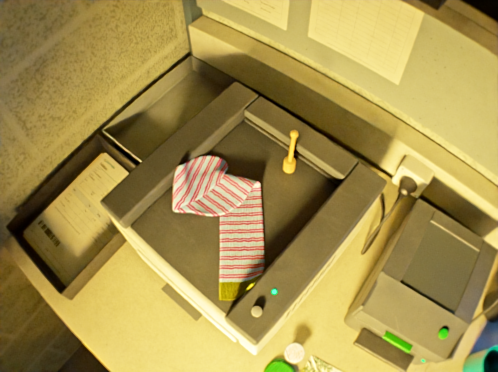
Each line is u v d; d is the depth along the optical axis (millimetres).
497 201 698
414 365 720
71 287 765
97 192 916
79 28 732
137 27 872
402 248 663
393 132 777
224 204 684
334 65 786
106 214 888
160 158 698
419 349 621
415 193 788
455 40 545
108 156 965
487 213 717
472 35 265
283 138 723
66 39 721
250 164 728
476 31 259
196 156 715
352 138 863
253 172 720
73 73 796
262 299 579
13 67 648
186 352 748
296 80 846
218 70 1028
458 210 778
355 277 819
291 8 739
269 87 929
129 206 654
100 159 961
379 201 904
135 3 816
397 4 571
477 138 655
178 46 1043
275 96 941
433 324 606
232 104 754
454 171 732
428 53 603
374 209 894
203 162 726
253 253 645
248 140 754
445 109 666
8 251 848
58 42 708
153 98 1038
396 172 786
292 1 722
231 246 651
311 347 750
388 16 603
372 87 759
